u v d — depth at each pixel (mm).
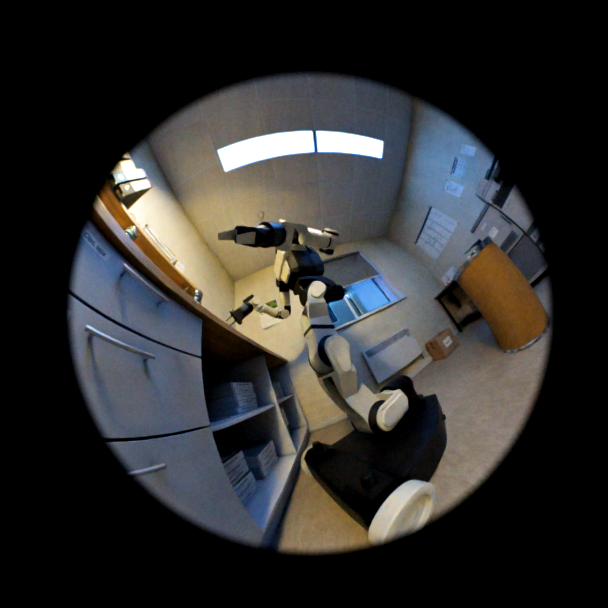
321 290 645
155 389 121
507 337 222
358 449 340
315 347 500
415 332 1436
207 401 502
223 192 1017
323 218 1888
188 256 1006
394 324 1535
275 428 620
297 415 1096
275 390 1042
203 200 965
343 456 309
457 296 1485
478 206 526
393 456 214
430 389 680
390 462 195
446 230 1225
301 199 1503
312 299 596
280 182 1198
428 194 1147
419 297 1689
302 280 696
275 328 1690
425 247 1800
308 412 1156
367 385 1229
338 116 482
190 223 1054
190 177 645
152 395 109
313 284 654
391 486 102
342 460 286
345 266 2198
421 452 164
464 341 892
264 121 439
